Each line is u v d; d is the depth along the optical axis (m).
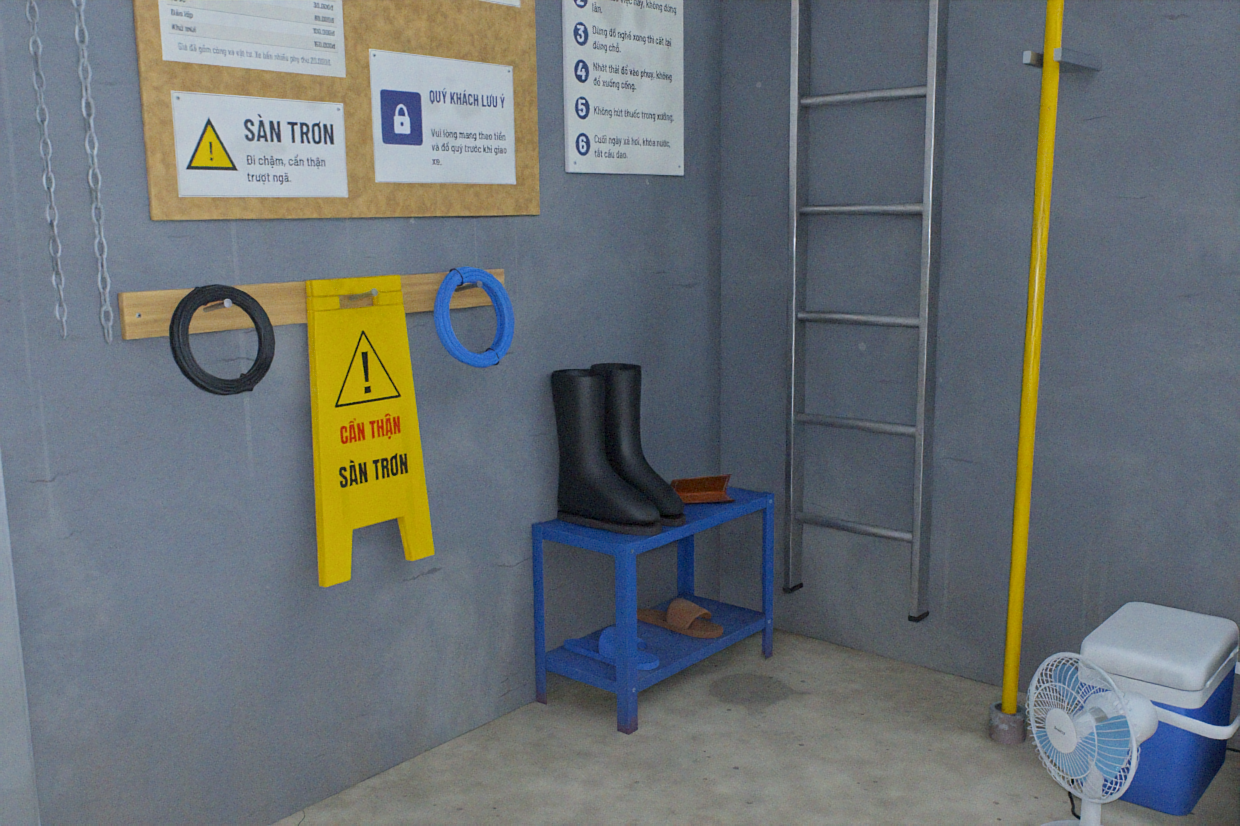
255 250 2.144
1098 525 2.698
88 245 1.906
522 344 2.709
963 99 2.764
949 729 2.684
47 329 1.869
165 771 2.112
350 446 2.279
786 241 3.137
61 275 1.792
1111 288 2.604
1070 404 2.700
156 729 2.090
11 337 1.828
